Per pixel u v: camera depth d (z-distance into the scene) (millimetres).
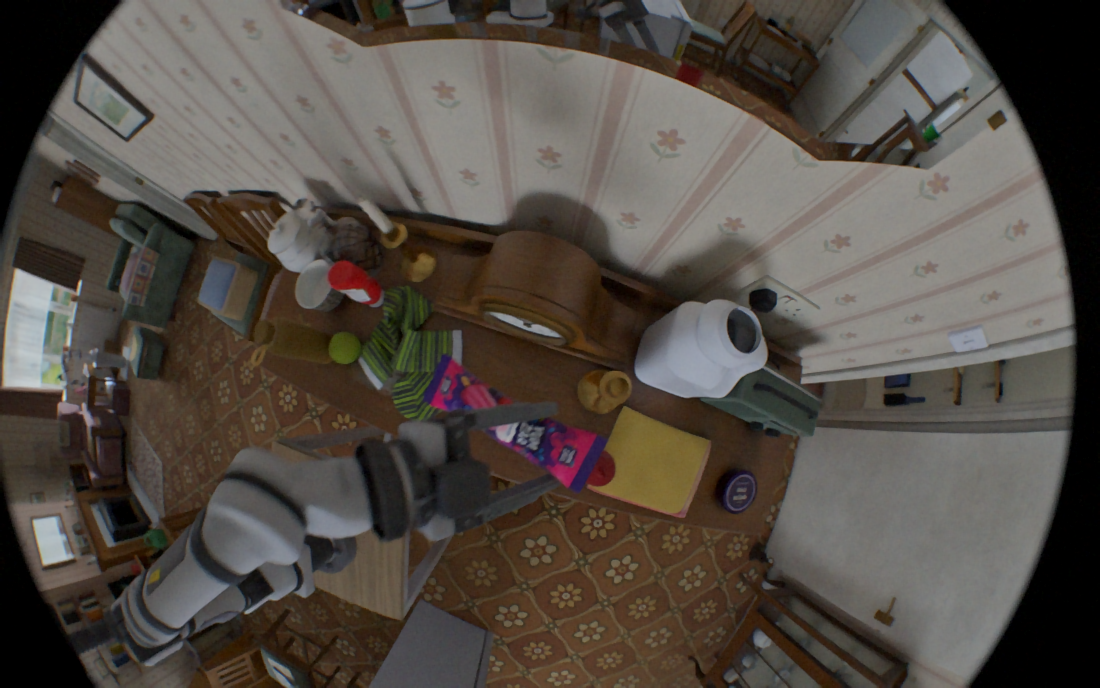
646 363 513
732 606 1271
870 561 581
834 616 661
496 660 1254
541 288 398
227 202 619
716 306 343
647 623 1279
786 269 362
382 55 210
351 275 475
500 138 338
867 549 630
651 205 378
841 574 704
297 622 1248
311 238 542
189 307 1521
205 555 80
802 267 336
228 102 237
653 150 281
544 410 281
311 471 145
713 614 1270
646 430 583
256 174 517
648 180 333
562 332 434
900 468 619
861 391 1103
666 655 1238
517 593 1317
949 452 370
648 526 1356
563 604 1307
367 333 618
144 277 1037
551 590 1319
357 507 146
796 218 264
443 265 634
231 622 1169
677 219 384
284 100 268
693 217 364
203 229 1416
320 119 324
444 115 310
